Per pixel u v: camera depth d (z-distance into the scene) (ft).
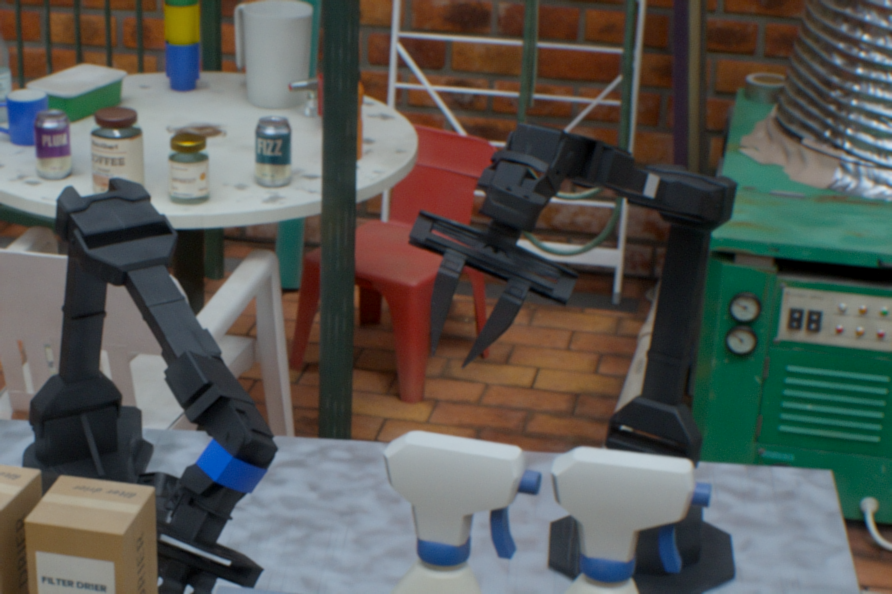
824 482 7.670
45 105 12.437
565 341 15.472
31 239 12.058
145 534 4.242
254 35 12.926
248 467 6.015
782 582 6.995
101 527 4.109
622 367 15.028
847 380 12.261
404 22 16.225
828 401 12.363
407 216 15.172
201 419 6.092
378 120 12.883
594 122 16.131
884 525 12.743
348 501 7.601
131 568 4.176
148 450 7.950
